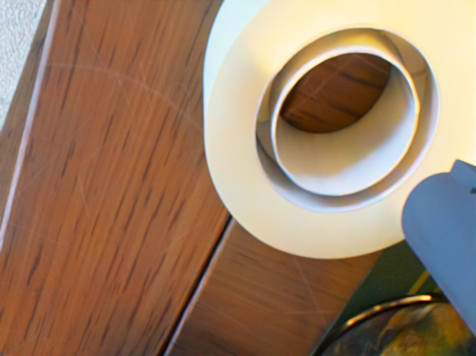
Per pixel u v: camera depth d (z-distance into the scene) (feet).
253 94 0.422
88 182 0.567
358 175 0.445
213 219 0.554
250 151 0.443
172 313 0.619
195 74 0.492
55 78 0.523
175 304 0.612
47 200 0.588
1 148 1.193
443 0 0.366
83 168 0.561
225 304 0.597
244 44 0.407
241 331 0.609
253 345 0.614
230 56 0.413
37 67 1.394
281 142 0.463
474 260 0.246
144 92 0.510
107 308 0.637
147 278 0.605
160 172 0.543
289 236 0.469
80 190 0.573
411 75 0.419
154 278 0.603
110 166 0.553
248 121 0.432
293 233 0.467
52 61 0.516
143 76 0.503
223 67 0.418
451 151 0.408
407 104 0.418
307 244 0.469
